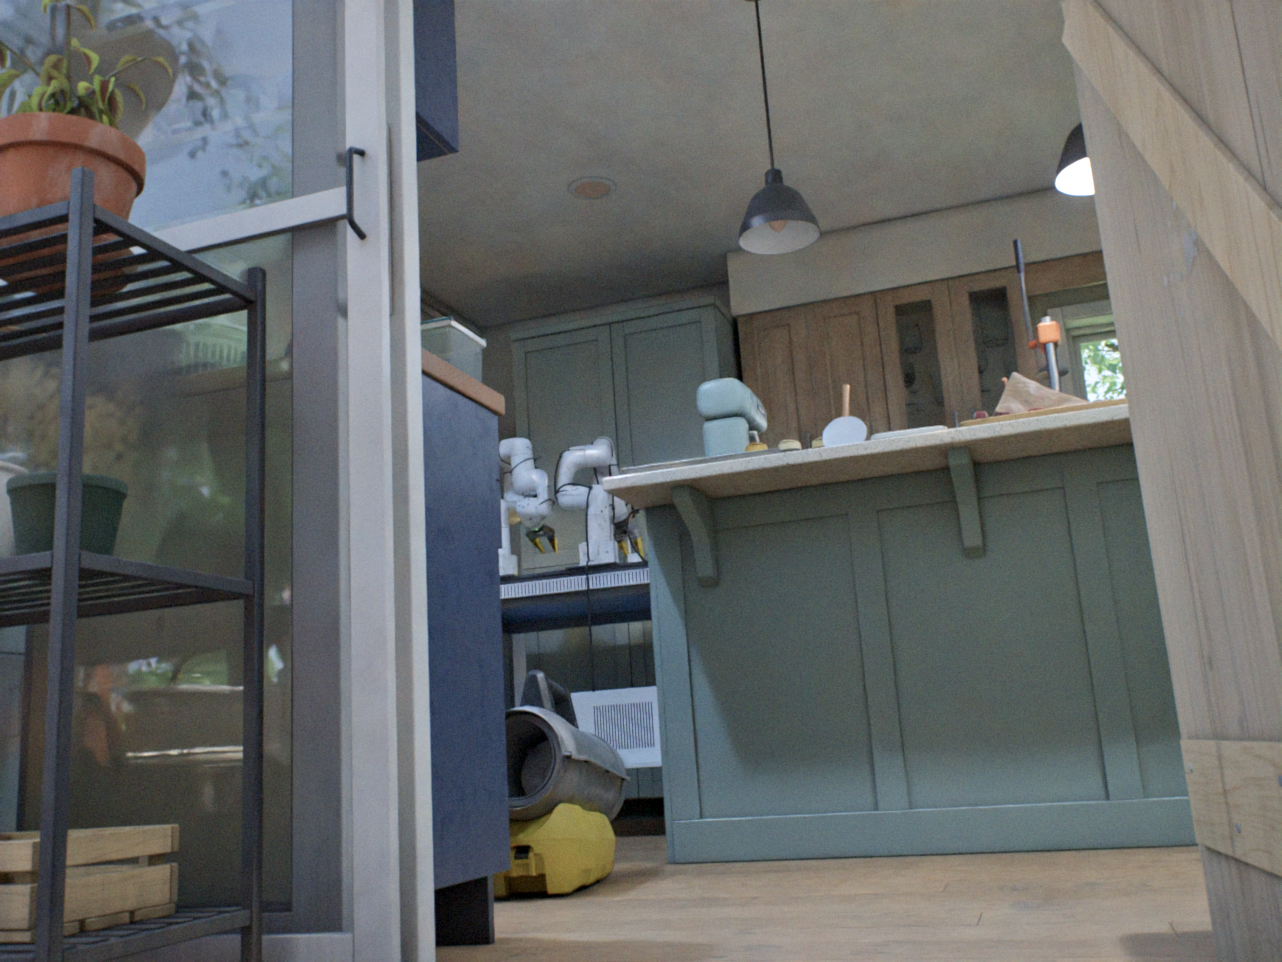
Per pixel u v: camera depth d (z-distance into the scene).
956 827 2.663
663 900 2.186
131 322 1.549
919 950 1.514
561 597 3.888
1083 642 2.661
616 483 2.824
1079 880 2.080
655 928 1.848
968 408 4.883
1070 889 1.977
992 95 4.174
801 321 5.192
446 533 1.836
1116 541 2.679
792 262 5.242
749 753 2.858
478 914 1.810
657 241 5.191
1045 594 2.707
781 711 2.852
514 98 3.993
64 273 1.405
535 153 4.366
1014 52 3.916
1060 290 5.182
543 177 4.550
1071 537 2.704
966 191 4.906
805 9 3.612
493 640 1.943
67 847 1.185
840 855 2.733
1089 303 5.116
